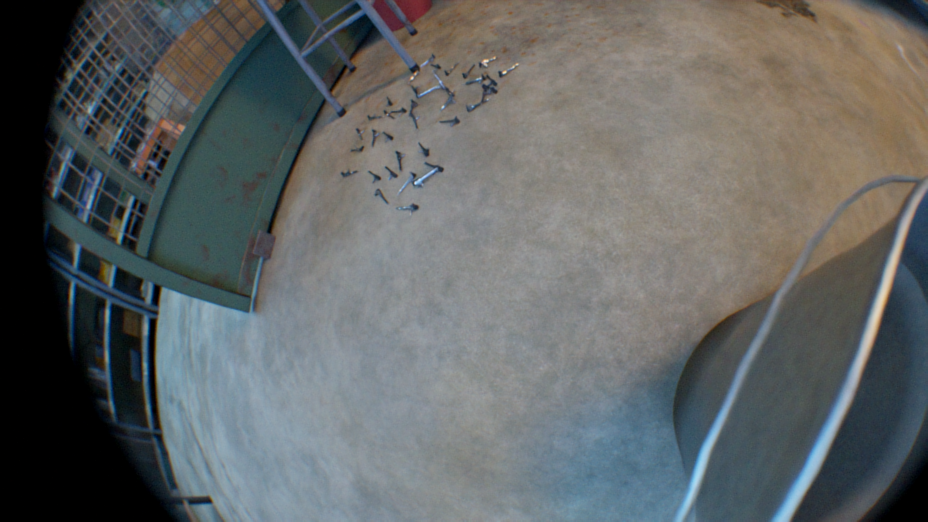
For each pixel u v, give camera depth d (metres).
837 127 0.289
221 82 0.352
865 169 0.242
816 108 0.317
